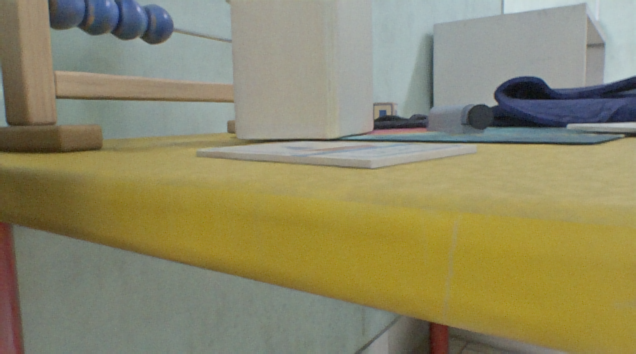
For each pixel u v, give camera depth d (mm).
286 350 699
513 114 388
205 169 140
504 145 205
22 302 396
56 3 270
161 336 514
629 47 4288
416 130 381
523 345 1036
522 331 76
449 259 80
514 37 985
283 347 693
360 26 307
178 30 367
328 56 265
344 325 836
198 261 119
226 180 117
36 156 218
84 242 439
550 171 113
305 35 269
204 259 117
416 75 1057
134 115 477
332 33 263
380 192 93
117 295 469
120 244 138
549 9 944
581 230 70
